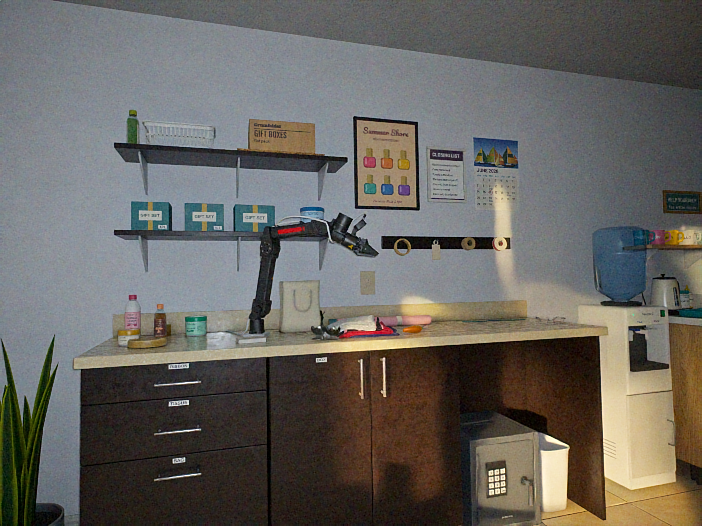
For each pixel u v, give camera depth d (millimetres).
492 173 2609
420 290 2455
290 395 1697
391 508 1793
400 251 2431
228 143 2196
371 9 2105
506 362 2556
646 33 2361
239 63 2225
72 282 1985
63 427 1955
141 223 1913
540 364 2475
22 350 1923
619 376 2408
